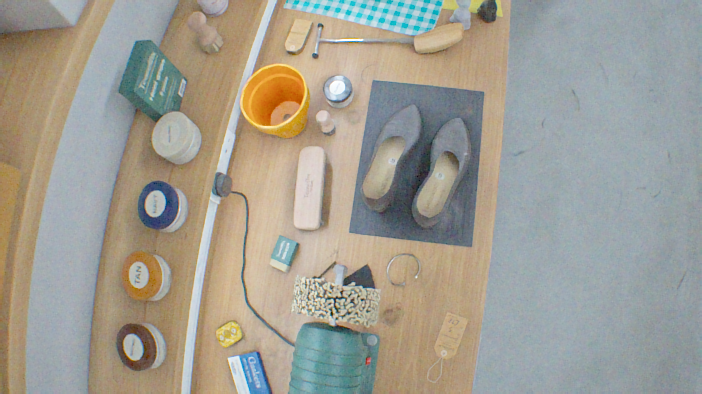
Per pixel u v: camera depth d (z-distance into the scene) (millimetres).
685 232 1798
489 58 1020
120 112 556
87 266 503
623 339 1680
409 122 939
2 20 236
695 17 2125
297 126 914
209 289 881
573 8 2114
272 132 862
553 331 1701
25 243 215
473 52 1024
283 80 919
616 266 1767
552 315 1719
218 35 610
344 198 934
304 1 1070
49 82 239
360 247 906
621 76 2008
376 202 809
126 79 473
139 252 493
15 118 233
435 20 1048
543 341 1691
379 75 1009
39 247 400
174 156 534
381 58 1021
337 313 703
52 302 421
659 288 1734
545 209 1838
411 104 958
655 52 2050
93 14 258
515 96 1976
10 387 180
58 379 413
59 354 424
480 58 1020
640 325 1694
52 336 414
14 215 213
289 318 867
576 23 2088
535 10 2107
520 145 1914
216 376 829
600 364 1655
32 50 249
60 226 443
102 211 537
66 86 245
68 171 453
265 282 886
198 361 833
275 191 939
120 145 568
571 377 1645
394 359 845
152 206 508
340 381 666
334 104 967
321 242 909
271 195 936
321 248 906
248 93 881
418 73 1010
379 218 917
